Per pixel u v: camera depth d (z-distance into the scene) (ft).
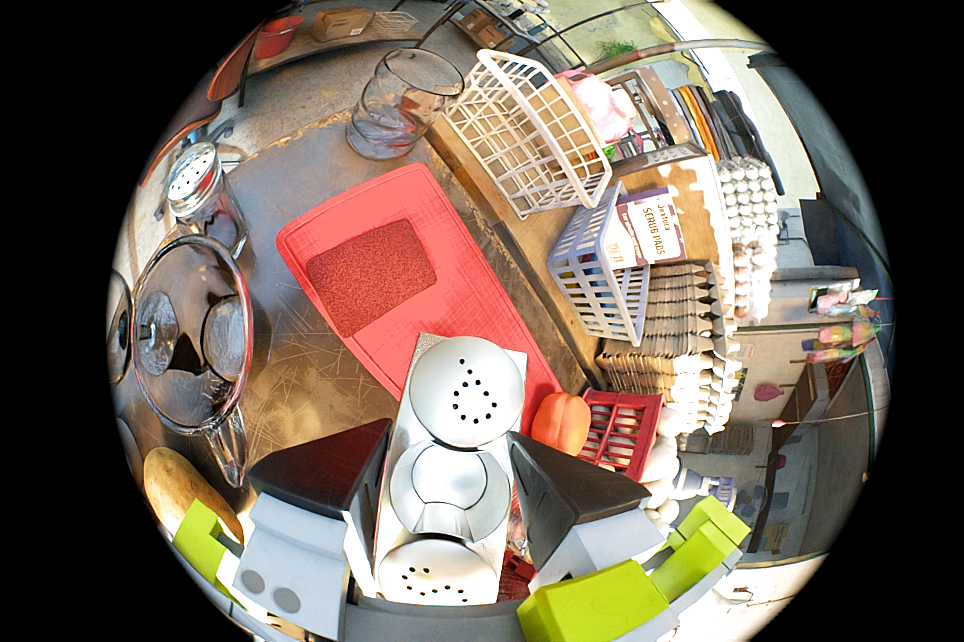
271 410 0.404
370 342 0.605
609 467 1.034
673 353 1.152
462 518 0.294
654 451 0.909
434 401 0.266
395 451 0.337
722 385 1.047
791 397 4.071
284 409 0.430
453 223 0.802
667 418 0.962
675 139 1.808
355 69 2.315
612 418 1.135
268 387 0.406
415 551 0.183
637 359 1.297
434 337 0.439
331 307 0.497
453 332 0.796
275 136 1.758
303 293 0.482
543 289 1.181
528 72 6.878
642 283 1.522
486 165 0.908
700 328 1.115
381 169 0.611
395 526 0.278
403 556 0.177
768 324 3.448
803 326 2.584
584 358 1.444
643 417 1.025
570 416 0.914
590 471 0.216
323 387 0.513
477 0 2.273
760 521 3.145
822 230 1.760
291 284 0.458
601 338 1.620
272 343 0.422
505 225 1.006
